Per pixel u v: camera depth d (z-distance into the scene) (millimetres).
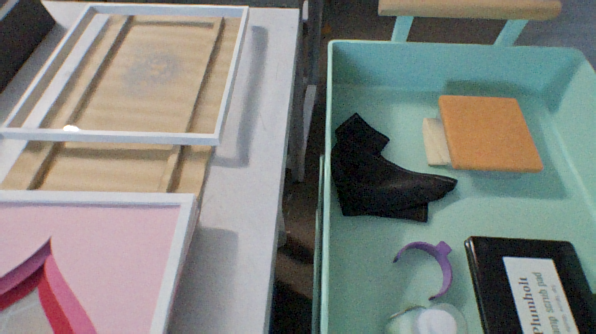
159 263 219
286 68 361
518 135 386
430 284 330
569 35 1234
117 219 236
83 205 243
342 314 315
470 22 1699
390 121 447
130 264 219
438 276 335
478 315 315
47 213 239
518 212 373
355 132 425
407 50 423
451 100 417
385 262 343
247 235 256
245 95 339
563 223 366
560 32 1220
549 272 318
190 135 279
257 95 339
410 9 375
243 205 270
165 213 239
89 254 223
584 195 384
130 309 204
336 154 396
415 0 372
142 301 206
